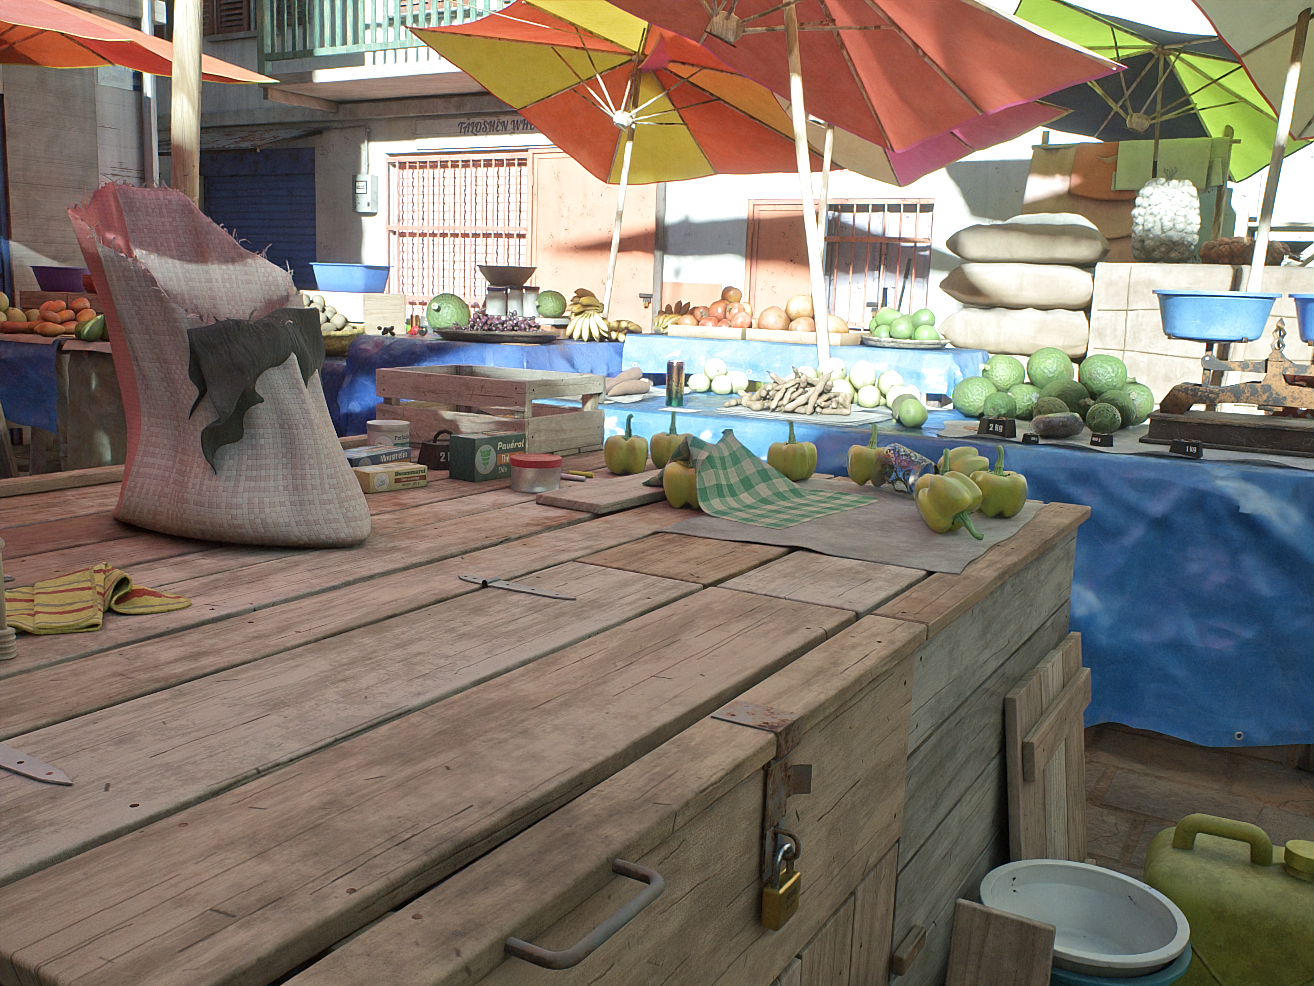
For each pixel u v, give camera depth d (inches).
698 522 70.00
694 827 34.00
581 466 90.41
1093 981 56.17
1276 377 120.86
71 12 219.47
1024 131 248.83
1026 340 206.60
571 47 280.66
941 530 68.70
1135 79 270.01
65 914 25.44
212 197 485.44
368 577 55.36
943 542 67.02
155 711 37.28
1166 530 111.95
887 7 163.17
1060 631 79.29
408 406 101.37
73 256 294.70
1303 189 288.09
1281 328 119.85
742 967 38.33
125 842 28.72
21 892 26.26
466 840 29.68
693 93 286.88
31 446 232.78
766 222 358.31
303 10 393.18
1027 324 206.54
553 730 36.87
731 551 62.90
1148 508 112.15
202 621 47.33
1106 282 197.96
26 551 57.40
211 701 38.32
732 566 59.50
